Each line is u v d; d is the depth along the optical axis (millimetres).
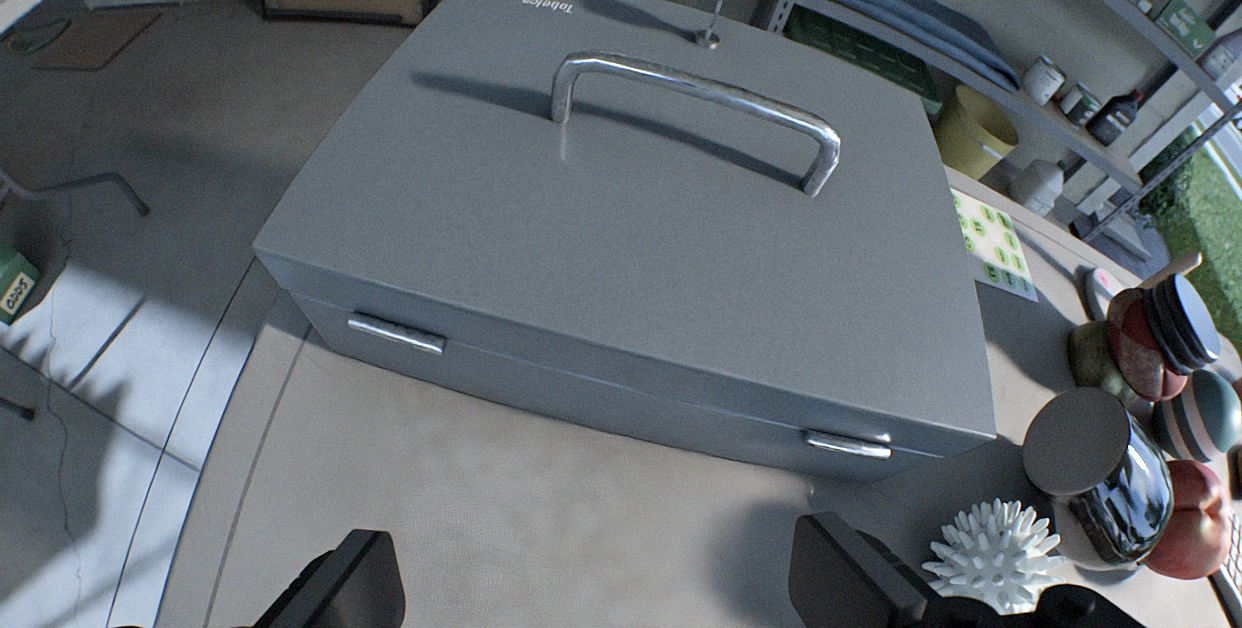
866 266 190
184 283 965
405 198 170
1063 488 183
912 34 1011
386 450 215
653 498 226
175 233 1020
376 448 214
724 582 211
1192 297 224
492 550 203
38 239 914
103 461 730
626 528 217
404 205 168
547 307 159
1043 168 1339
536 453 227
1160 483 161
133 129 1160
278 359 224
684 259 176
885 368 169
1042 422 219
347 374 228
